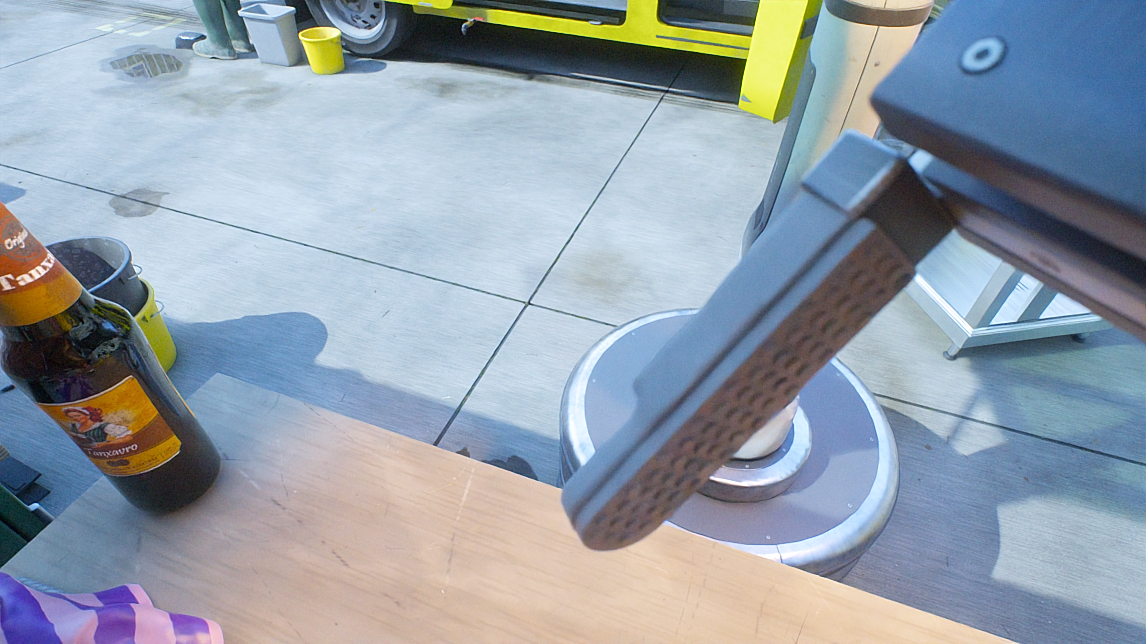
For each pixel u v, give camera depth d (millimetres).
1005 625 1220
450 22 4081
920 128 72
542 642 381
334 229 2210
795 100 634
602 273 2053
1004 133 64
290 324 1826
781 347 94
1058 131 60
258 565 413
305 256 2083
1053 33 64
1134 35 58
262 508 445
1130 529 1387
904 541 1351
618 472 103
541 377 1691
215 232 2176
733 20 3116
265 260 2060
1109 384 1727
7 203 2283
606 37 2976
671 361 102
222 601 395
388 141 2746
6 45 3543
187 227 2195
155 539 425
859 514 912
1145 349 1840
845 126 585
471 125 2893
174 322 1819
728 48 2811
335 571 412
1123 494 1456
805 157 621
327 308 1885
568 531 438
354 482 463
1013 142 63
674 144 2796
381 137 2774
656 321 1224
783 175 653
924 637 390
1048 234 77
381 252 2111
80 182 2411
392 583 406
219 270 2013
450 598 400
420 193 2414
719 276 2057
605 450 106
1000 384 1716
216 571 409
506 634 384
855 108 571
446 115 2970
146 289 1626
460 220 2275
